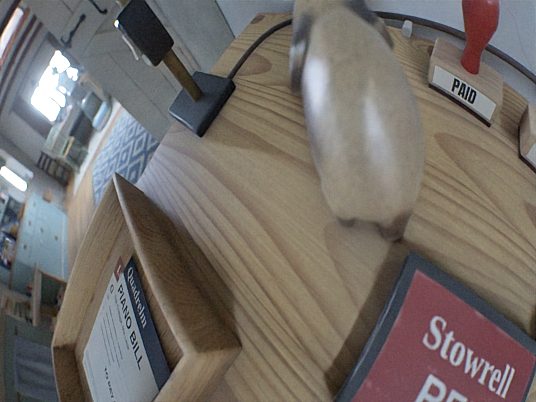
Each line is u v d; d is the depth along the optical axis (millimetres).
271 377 101
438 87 103
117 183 175
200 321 106
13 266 1302
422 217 93
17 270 1354
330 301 103
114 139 2578
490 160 75
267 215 140
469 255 71
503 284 53
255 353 111
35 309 1127
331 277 108
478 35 55
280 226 133
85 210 2347
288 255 124
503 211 63
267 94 184
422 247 88
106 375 147
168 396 77
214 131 200
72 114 2932
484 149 79
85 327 195
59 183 3835
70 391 144
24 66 2293
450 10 96
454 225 81
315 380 91
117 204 200
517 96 64
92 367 161
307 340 101
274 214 138
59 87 2393
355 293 98
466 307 56
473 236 72
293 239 126
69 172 3980
